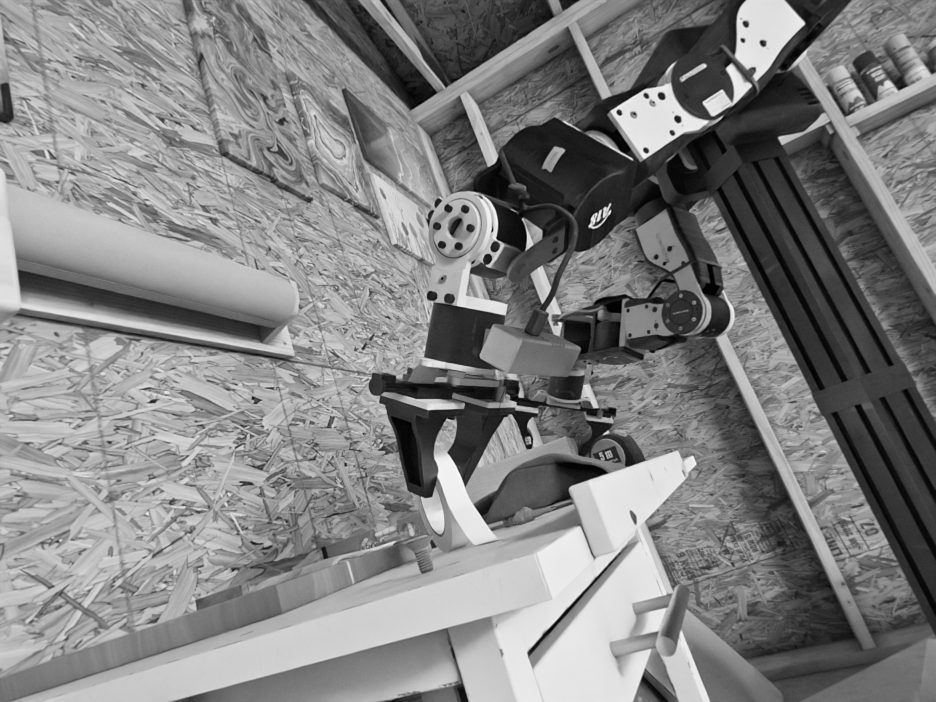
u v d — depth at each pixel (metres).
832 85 2.140
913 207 2.063
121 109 1.079
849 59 2.202
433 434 0.421
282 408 1.138
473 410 0.461
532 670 0.279
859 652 1.872
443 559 0.365
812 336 0.620
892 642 1.857
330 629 0.236
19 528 0.658
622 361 0.886
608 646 0.387
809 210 0.644
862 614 1.992
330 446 1.224
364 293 1.649
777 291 0.649
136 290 0.832
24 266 0.706
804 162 2.227
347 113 2.108
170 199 1.098
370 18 2.747
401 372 1.653
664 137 0.454
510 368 0.375
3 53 0.875
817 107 0.634
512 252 0.418
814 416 2.118
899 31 2.143
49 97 0.943
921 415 0.581
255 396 1.085
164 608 0.768
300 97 1.756
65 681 0.408
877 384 0.582
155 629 0.389
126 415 0.834
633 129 0.449
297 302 1.121
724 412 2.245
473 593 0.212
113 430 0.807
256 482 1.001
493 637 0.262
